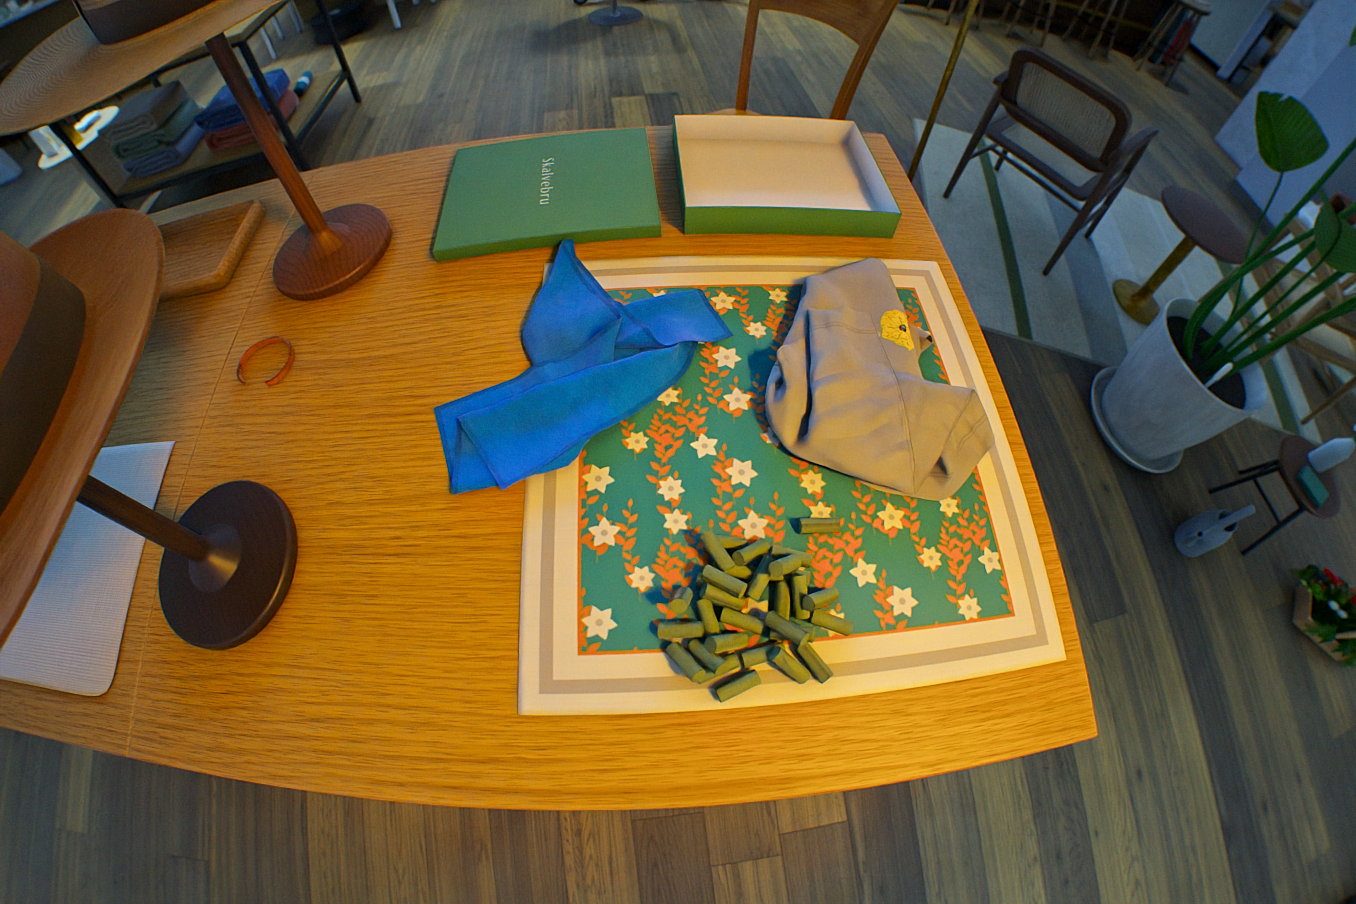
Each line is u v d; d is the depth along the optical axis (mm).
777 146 629
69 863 934
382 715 355
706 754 347
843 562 403
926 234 564
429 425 457
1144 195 2147
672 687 366
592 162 589
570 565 404
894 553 405
